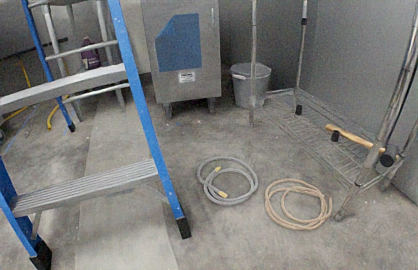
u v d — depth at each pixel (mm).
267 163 1003
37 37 859
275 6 1289
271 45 1476
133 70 507
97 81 488
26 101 433
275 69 1518
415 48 336
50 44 1729
